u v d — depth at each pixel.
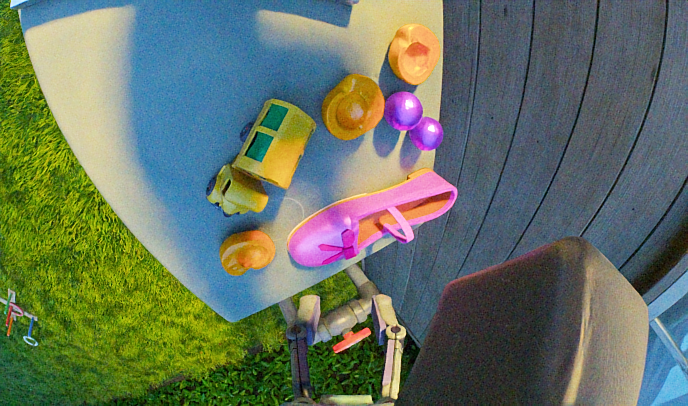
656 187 0.143
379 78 0.226
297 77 0.189
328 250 0.289
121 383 1.371
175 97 0.149
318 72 0.195
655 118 0.116
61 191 0.564
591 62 0.189
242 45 0.152
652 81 0.098
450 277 0.856
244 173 0.205
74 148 0.118
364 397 0.074
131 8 0.091
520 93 0.352
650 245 0.164
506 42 0.320
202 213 0.219
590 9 0.137
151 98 0.139
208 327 1.429
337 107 0.199
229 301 0.315
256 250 0.262
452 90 0.511
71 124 0.107
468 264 0.725
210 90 0.161
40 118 0.387
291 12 0.152
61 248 0.646
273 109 0.169
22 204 0.433
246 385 1.806
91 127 0.120
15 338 0.507
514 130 0.408
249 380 1.879
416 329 1.415
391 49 0.197
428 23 0.206
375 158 0.290
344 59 0.198
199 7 0.118
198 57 0.141
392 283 1.489
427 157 0.338
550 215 0.387
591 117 0.233
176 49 0.129
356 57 0.201
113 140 0.137
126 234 0.805
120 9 0.086
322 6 0.158
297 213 0.281
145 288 1.034
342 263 0.391
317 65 0.190
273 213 0.264
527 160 0.402
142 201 0.178
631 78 0.133
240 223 0.250
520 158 0.418
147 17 0.102
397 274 1.346
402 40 0.187
